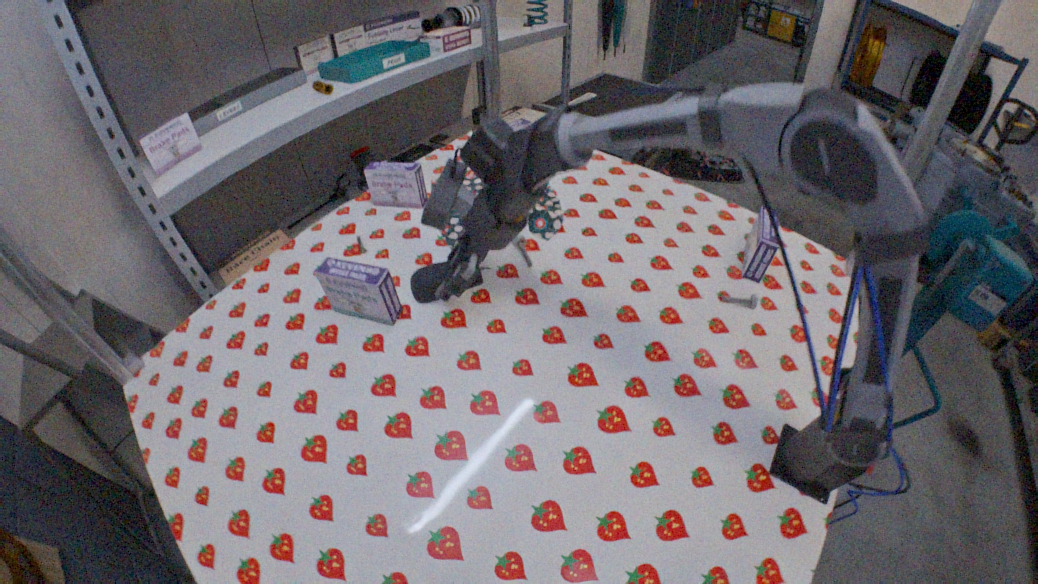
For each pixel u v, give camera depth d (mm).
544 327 534
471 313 556
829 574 763
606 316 543
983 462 823
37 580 308
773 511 337
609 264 615
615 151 1529
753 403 433
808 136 182
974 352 1191
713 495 362
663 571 314
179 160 570
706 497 362
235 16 716
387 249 660
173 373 484
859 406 246
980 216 470
